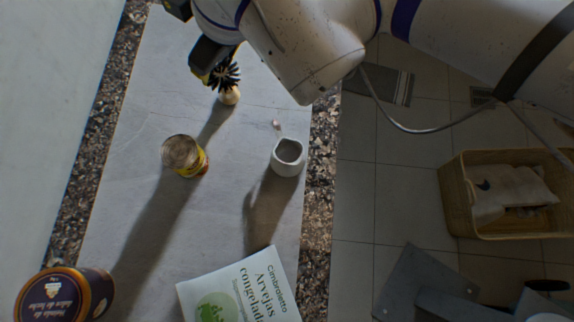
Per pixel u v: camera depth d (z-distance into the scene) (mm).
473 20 262
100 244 613
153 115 696
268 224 630
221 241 619
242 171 662
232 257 610
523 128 1688
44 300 488
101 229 621
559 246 1508
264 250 591
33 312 482
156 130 685
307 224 633
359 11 299
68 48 615
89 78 686
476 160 1629
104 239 616
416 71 1780
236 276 562
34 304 486
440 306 1208
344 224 1519
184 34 760
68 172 651
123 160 664
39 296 489
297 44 286
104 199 639
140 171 658
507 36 248
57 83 596
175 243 616
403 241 1501
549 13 233
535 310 777
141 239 617
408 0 296
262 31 295
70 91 633
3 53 482
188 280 597
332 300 1418
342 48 287
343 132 1661
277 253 590
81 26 645
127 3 786
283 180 658
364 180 1586
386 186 1579
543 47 232
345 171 1598
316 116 704
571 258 1493
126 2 787
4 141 499
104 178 652
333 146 684
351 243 1493
